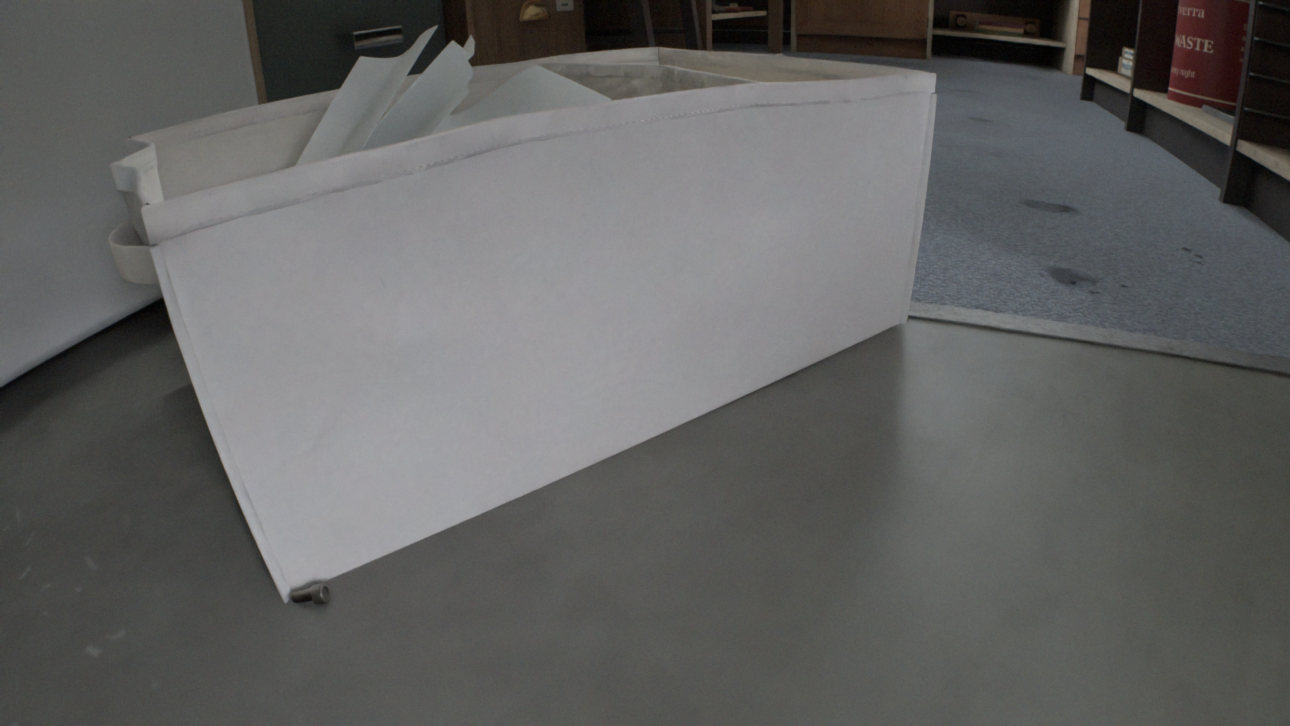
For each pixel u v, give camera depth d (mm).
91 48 476
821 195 460
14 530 370
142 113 539
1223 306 602
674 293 421
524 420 388
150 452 449
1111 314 589
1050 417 448
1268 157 801
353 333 306
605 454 429
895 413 463
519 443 390
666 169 386
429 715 275
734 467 420
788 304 483
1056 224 825
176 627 311
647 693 284
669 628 315
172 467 433
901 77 459
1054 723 252
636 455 434
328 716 272
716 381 466
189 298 255
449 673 294
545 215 358
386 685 288
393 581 344
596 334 400
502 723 272
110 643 298
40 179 461
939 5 3419
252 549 364
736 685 286
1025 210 877
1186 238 789
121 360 582
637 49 685
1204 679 256
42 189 464
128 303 562
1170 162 1215
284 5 760
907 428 447
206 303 261
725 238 432
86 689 272
